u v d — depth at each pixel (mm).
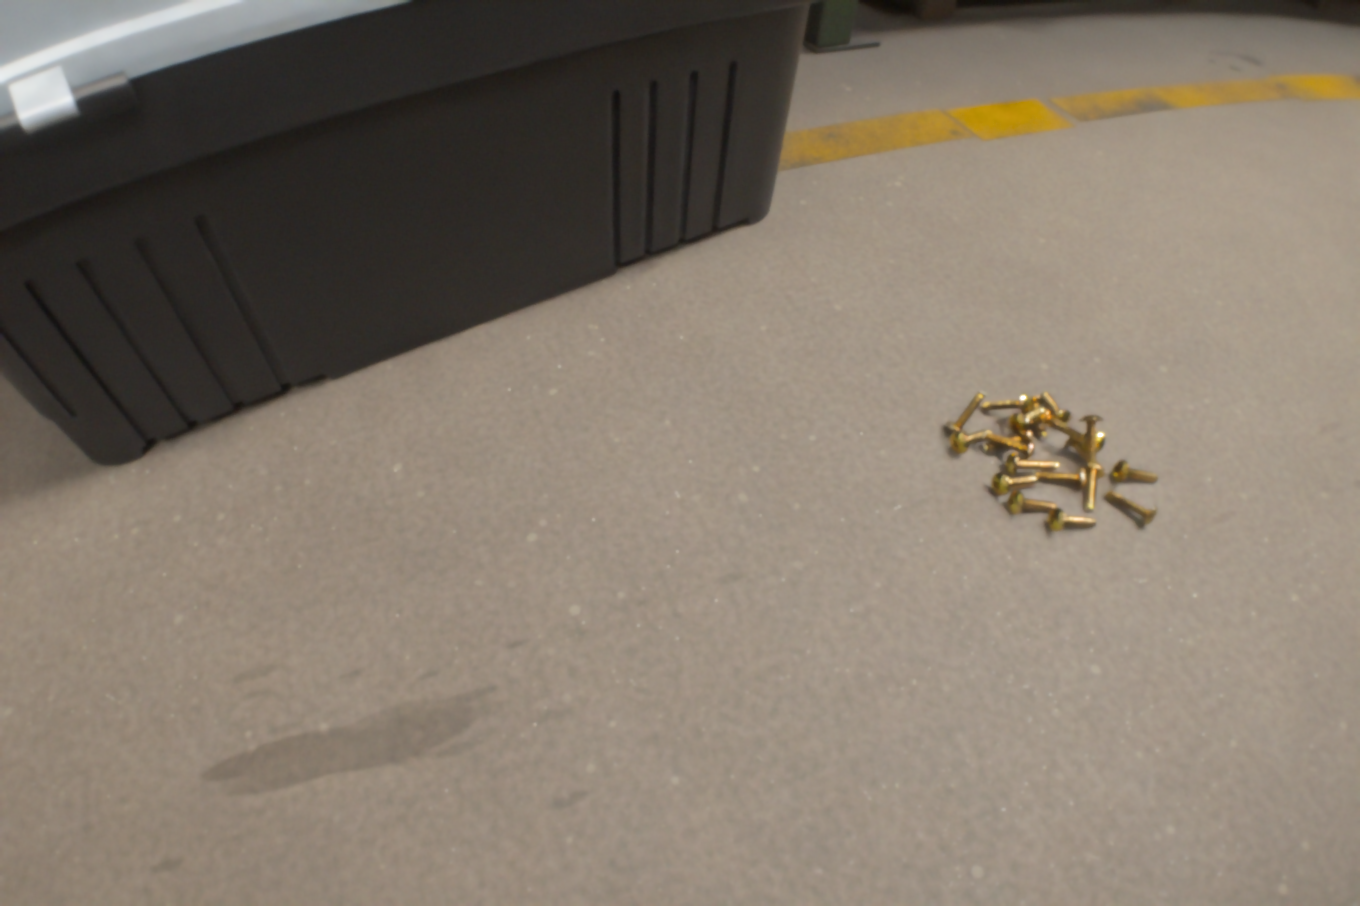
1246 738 318
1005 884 283
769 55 454
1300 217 608
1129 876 283
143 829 291
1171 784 306
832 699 334
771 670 342
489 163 407
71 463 415
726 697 334
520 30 350
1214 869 282
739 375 464
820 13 743
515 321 494
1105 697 333
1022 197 602
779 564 378
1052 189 612
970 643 351
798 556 381
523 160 418
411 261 427
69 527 387
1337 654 343
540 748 319
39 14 237
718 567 377
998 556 382
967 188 607
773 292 516
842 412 445
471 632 353
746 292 515
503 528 390
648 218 509
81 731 316
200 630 350
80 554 376
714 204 534
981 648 349
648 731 324
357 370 463
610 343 481
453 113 374
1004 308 509
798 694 335
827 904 280
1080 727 324
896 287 521
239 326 394
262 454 421
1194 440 434
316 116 327
